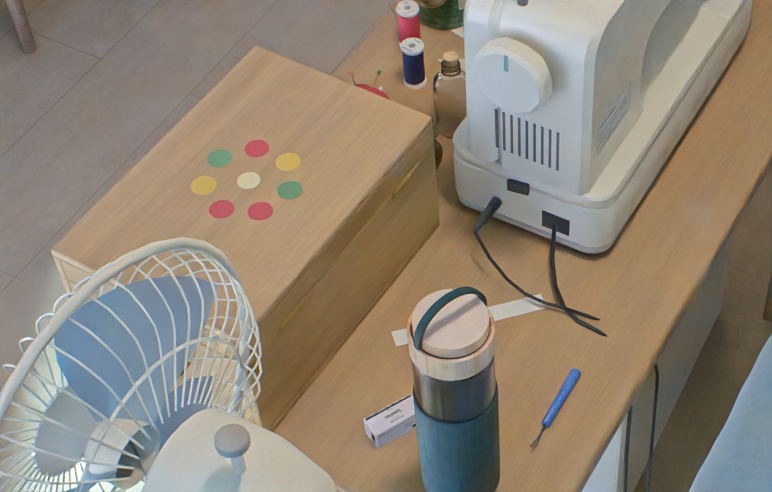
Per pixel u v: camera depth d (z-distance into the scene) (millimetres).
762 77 1679
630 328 1461
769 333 2398
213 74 2725
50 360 2333
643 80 1538
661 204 1560
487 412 1233
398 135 1401
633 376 1427
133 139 2623
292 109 1418
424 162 1440
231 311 1271
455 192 1563
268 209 1341
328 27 2808
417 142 1408
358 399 1403
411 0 1743
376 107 1422
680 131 1583
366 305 1452
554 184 1445
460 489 1303
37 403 2284
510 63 1303
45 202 2530
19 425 2260
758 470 1607
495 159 1461
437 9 1688
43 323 2376
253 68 1450
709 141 1616
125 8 2827
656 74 1544
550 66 1330
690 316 2168
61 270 1326
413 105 1639
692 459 2251
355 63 1677
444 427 1228
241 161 1376
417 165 1429
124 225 1326
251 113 1413
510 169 1459
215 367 1313
